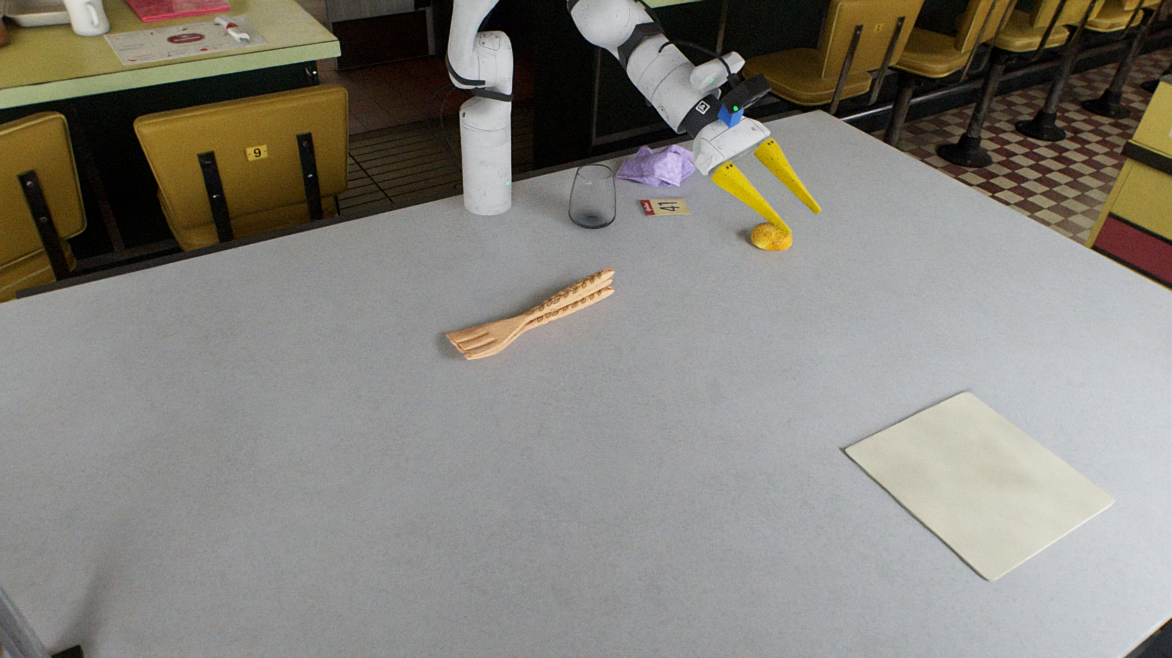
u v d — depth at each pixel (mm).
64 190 1725
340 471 1044
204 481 1020
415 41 4637
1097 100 4610
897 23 2781
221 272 1375
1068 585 963
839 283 1444
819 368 1256
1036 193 3765
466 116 1456
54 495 991
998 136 4256
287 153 1850
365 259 1428
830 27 2650
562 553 962
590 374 1217
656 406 1170
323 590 907
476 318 1311
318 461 1056
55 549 931
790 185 1039
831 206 1666
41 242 1731
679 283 1419
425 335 1270
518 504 1017
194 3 2350
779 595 932
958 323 1367
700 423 1147
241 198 1855
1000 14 3142
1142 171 2006
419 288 1368
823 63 2736
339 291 1350
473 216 1562
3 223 1646
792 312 1368
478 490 1031
